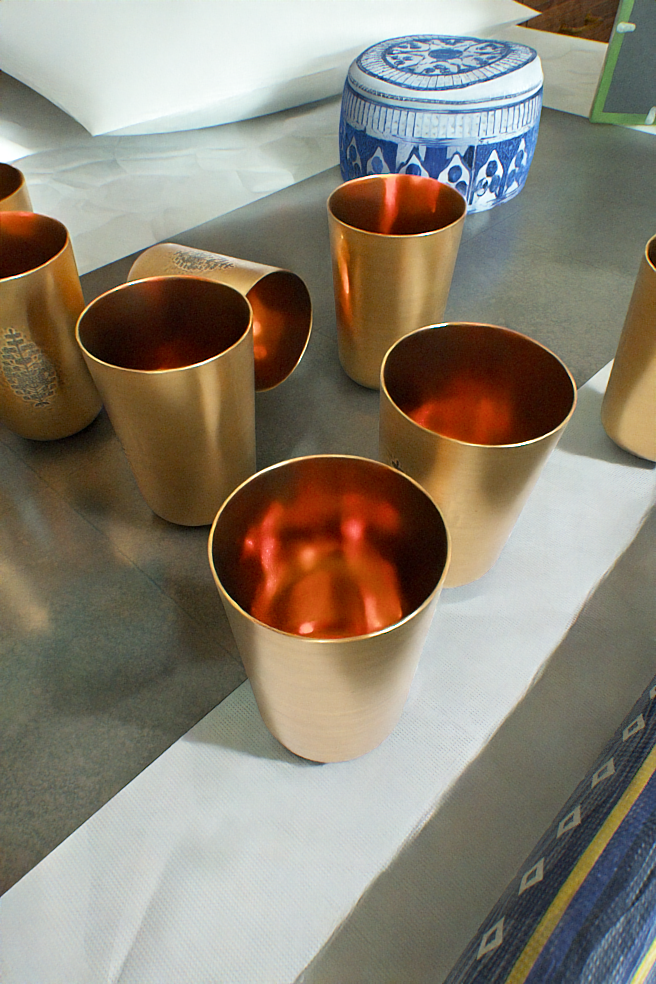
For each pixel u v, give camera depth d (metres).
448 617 0.335
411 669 0.241
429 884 0.256
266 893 0.255
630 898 0.190
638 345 0.359
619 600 0.341
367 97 0.598
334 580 0.295
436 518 0.231
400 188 0.416
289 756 0.289
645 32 0.707
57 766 0.287
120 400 0.299
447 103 0.565
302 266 0.569
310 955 0.242
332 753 0.266
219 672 0.315
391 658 0.215
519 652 0.322
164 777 0.284
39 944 0.246
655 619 0.333
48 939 0.247
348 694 0.224
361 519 0.266
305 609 0.305
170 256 0.446
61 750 0.292
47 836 0.269
